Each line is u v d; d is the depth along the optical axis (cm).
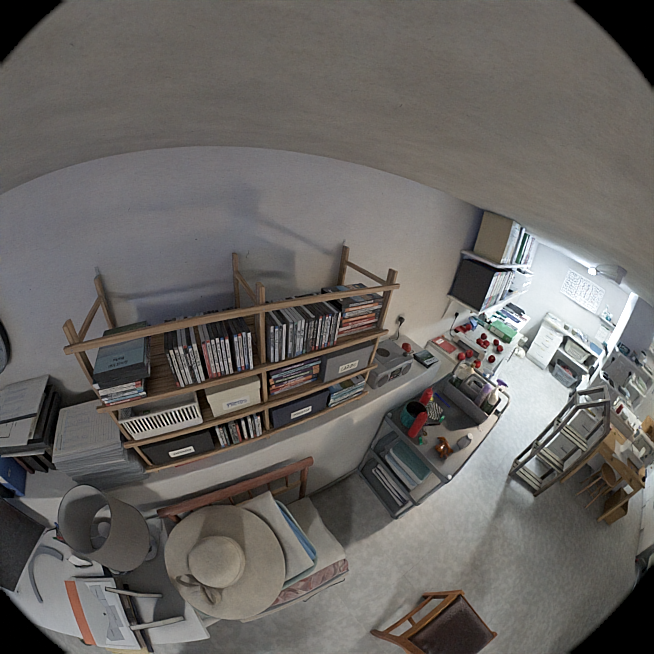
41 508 33.8
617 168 6.8
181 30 6.0
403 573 102.2
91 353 62.5
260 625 66.7
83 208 42.1
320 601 86.5
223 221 69.8
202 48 9.1
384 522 138.1
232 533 66.1
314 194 80.9
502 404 246.7
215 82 16.0
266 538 66.4
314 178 77.4
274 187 72.3
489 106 12.8
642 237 12.4
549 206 39.1
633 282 52.2
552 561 69.7
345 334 83.2
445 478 91.2
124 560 34.3
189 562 48.2
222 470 78.8
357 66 13.0
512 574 77.9
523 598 53.5
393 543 123.2
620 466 73.5
